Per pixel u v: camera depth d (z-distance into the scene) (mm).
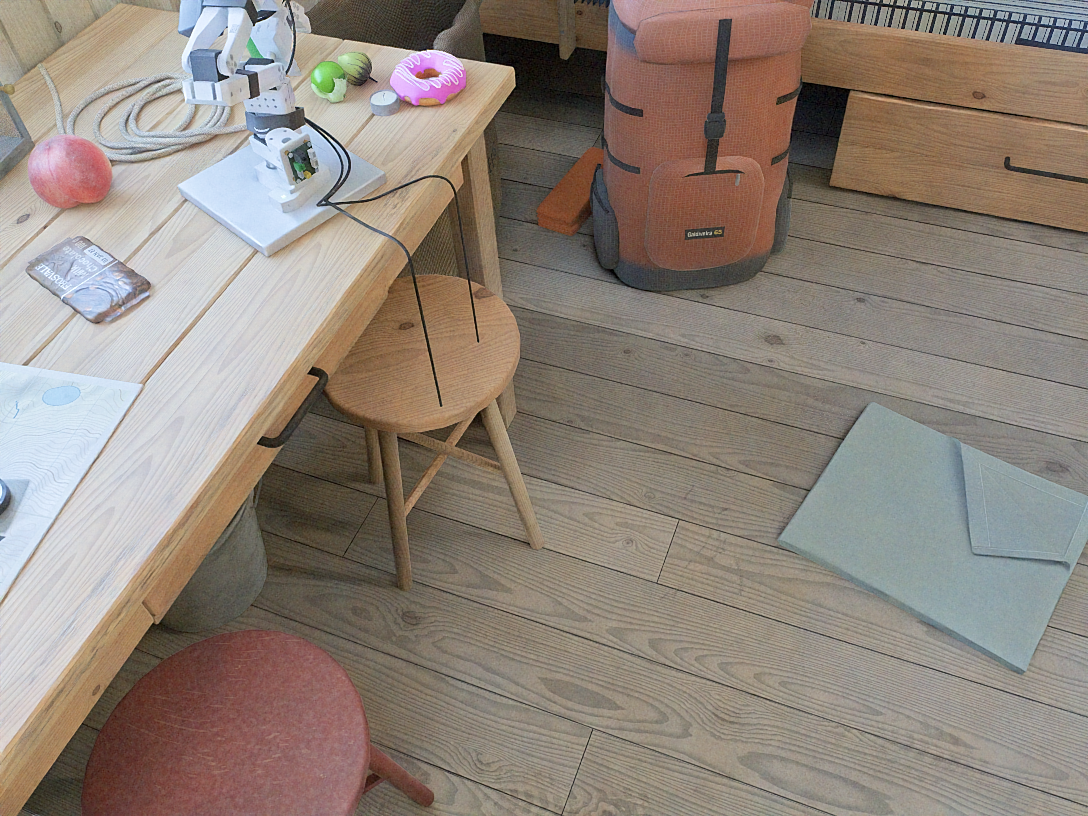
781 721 1468
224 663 1091
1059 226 2136
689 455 1804
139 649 1606
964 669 1505
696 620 1584
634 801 1403
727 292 2083
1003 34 1915
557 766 1442
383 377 1364
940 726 1449
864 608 1582
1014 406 1838
